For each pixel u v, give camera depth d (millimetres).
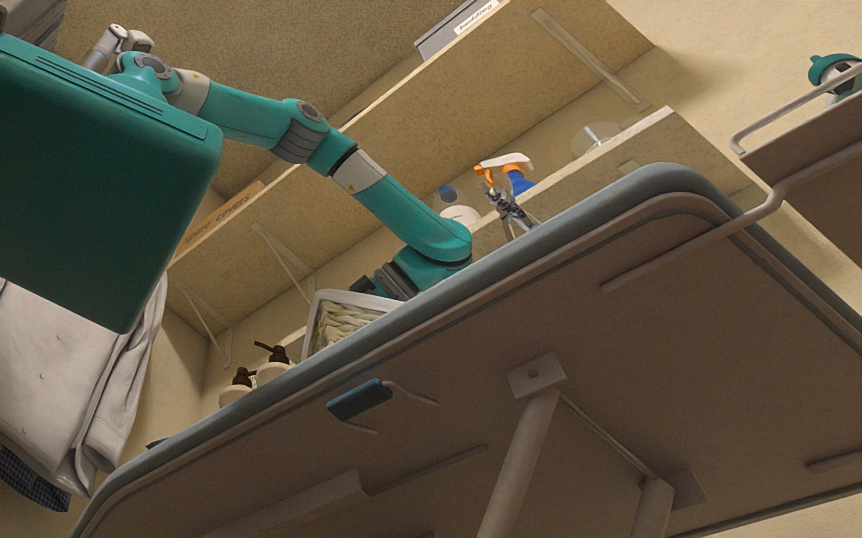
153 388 1589
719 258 487
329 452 683
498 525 504
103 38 1323
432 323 582
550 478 615
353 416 604
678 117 880
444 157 1420
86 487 1132
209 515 782
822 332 487
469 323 571
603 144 940
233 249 1683
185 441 756
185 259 1741
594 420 575
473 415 610
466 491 651
